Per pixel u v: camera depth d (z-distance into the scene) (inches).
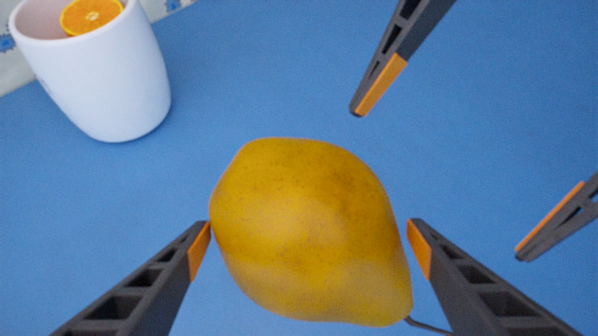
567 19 25.92
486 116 21.32
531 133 20.50
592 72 22.92
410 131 20.96
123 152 21.03
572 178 18.79
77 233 18.30
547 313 3.51
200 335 15.41
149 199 19.21
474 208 18.10
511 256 16.69
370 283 5.25
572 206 4.51
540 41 24.75
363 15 27.23
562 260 16.48
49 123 22.55
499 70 23.38
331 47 25.36
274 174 5.18
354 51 25.02
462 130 20.83
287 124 21.66
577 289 15.76
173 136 21.53
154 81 19.67
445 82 23.00
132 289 4.06
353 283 5.08
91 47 16.54
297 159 5.32
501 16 26.43
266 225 4.93
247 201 5.11
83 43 16.32
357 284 5.12
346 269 4.97
